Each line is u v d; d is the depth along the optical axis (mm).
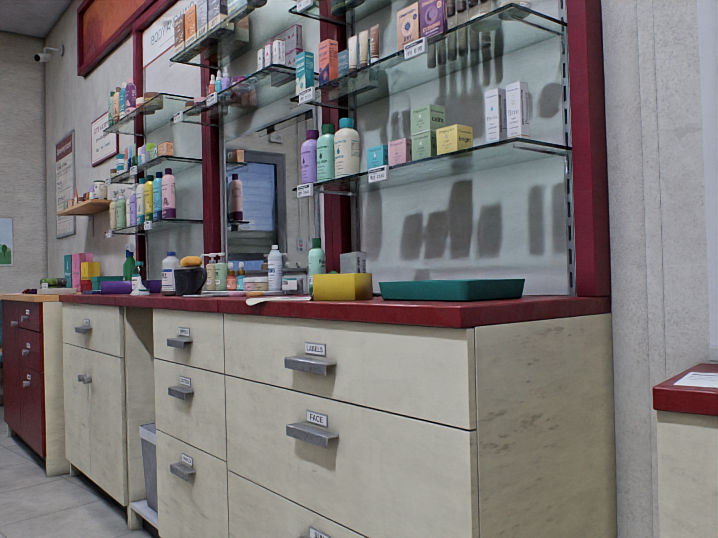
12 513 2674
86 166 4375
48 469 3182
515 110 1257
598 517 1284
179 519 2040
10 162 5174
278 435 1549
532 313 1171
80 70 4301
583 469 1256
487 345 1095
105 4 3959
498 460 1104
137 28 3390
